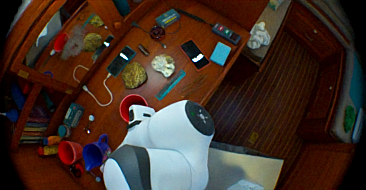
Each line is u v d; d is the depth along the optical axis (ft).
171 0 2.571
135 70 2.194
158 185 0.583
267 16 3.240
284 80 4.942
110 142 2.141
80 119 2.208
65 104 2.076
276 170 2.278
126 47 2.374
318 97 4.153
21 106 1.292
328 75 4.029
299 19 4.209
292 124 4.648
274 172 2.273
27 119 1.481
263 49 3.084
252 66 3.389
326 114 3.330
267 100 4.828
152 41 2.415
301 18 4.089
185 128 0.794
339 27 3.095
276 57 5.105
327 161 2.780
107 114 2.218
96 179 2.012
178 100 2.237
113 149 2.121
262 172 2.286
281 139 4.570
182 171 0.729
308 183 2.962
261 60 3.364
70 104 2.197
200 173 0.794
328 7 2.960
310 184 2.852
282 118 4.701
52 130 2.024
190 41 2.366
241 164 2.332
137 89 2.278
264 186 2.231
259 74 4.995
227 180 2.287
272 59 5.091
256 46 2.961
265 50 3.095
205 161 0.837
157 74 2.312
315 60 5.079
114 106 2.238
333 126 2.858
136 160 0.605
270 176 2.262
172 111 0.865
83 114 2.223
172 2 2.561
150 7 2.493
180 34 2.427
